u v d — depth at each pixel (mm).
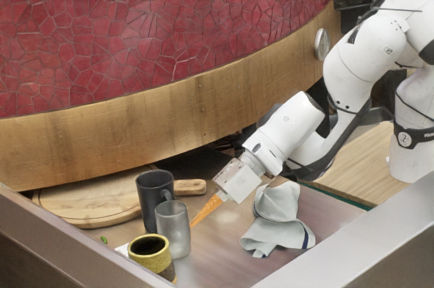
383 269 1559
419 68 2128
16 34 1985
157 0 2073
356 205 2148
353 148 2362
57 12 1988
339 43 1763
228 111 2292
